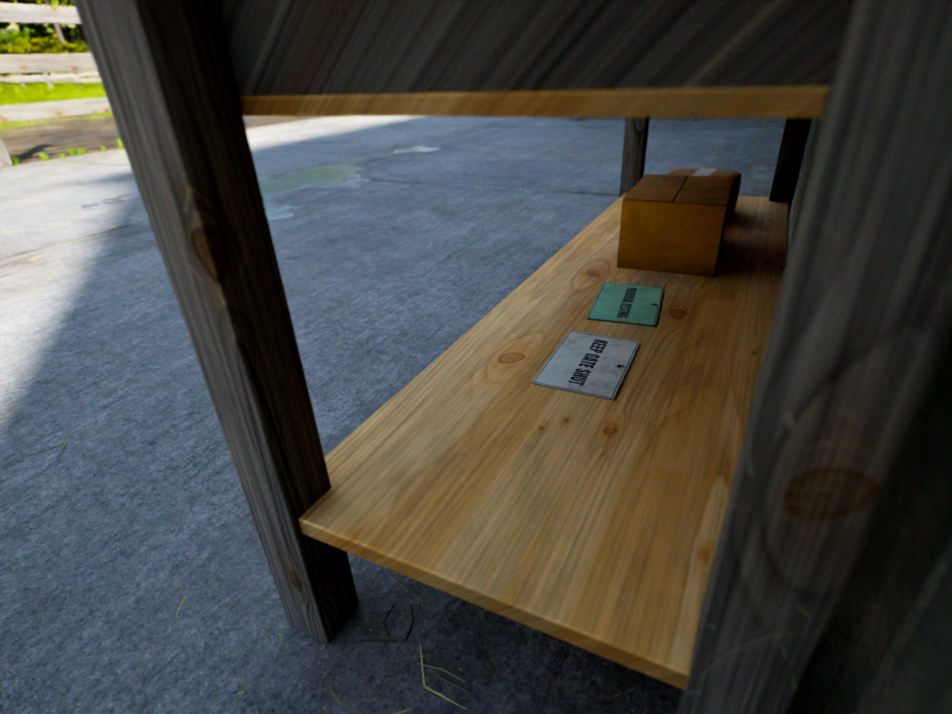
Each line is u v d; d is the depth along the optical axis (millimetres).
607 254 1397
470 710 648
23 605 802
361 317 1663
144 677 699
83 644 743
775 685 400
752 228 1545
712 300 1117
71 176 4239
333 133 6147
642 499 630
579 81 334
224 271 474
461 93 372
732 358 906
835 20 269
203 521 937
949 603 309
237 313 495
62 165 4787
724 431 735
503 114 365
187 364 1441
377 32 377
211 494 996
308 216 2805
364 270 2039
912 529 383
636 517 606
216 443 1131
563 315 1082
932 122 219
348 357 1439
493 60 351
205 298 490
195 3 407
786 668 387
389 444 739
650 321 1035
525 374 887
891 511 394
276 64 425
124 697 678
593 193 3002
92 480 1044
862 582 430
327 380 1339
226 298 481
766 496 331
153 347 1539
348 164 4207
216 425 1189
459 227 2506
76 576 845
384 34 375
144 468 1069
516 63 345
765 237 1468
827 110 263
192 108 421
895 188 234
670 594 518
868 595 428
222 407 565
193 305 504
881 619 405
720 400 800
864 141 231
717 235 1183
